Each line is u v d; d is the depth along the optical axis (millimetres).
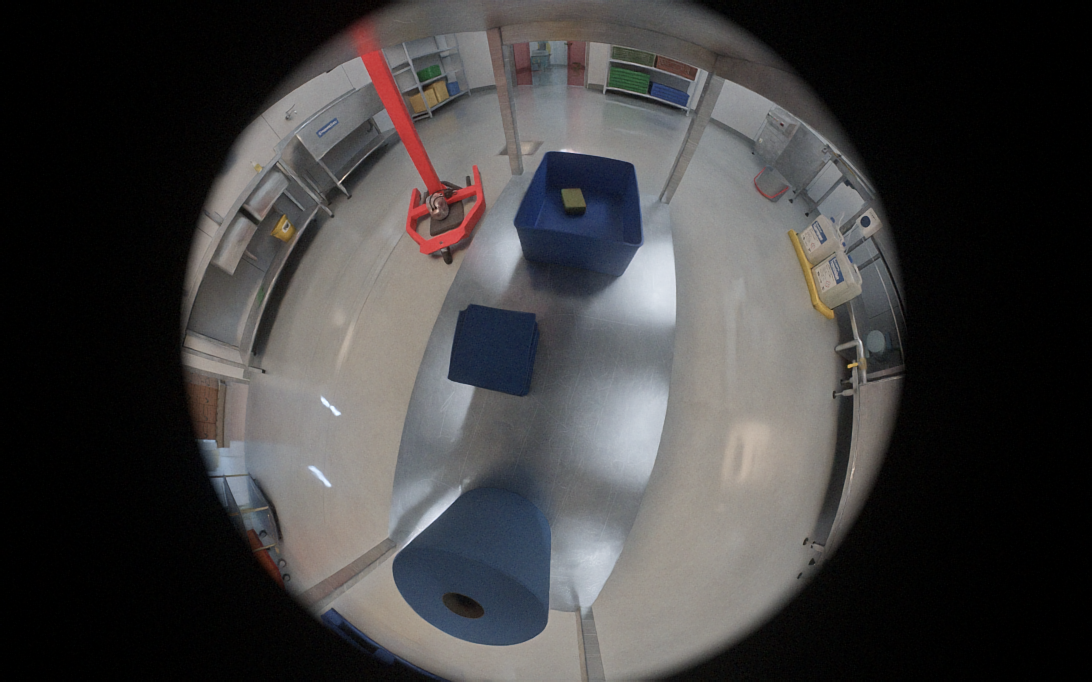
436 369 483
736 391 643
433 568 154
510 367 359
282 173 530
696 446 599
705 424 621
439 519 256
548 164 577
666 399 435
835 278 510
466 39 1152
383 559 258
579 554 330
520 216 456
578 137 1226
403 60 929
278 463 560
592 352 479
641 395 443
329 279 946
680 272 813
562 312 511
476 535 213
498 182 1048
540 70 2849
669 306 503
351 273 931
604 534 345
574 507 374
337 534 469
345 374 746
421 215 926
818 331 667
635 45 169
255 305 741
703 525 484
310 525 450
